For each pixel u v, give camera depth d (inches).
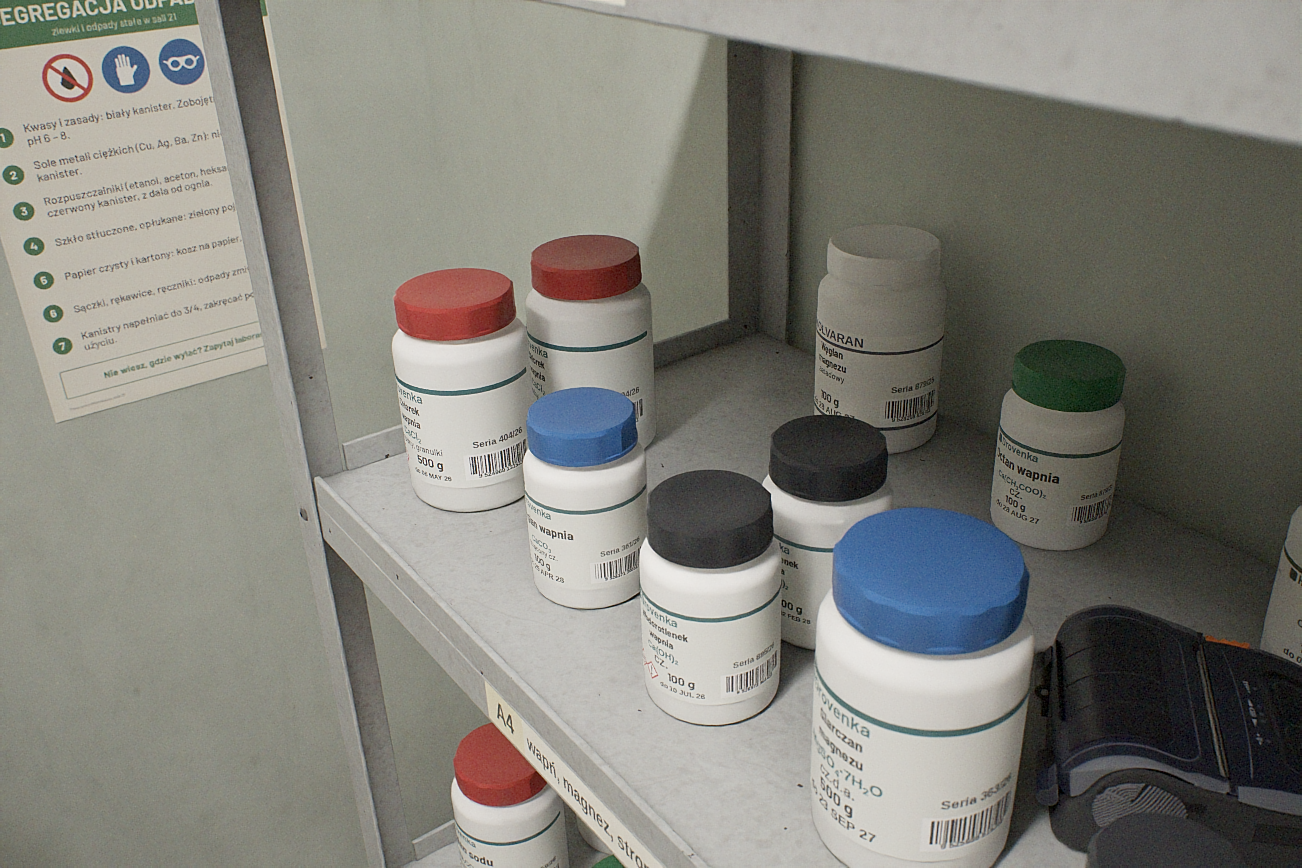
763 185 36.29
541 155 47.54
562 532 24.62
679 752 21.63
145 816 58.83
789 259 37.08
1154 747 18.21
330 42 50.58
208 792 60.50
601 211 45.15
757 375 35.59
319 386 30.12
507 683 22.70
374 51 51.83
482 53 48.95
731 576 20.83
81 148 46.34
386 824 36.79
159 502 53.43
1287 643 22.27
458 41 50.32
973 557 17.53
